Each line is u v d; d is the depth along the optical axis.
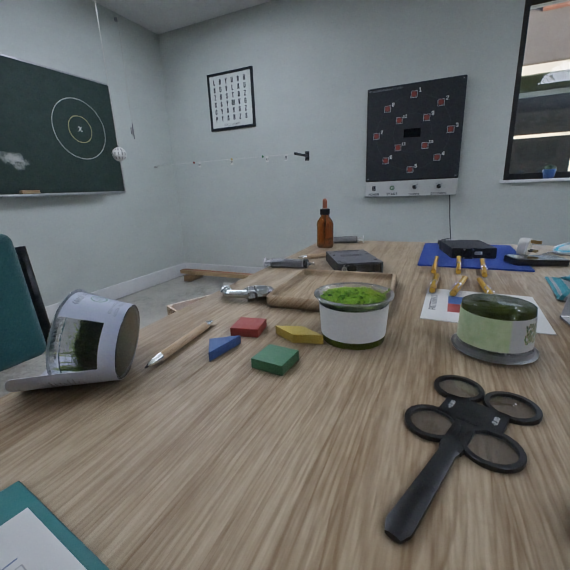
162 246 3.639
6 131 2.263
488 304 0.378
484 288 0.586
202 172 3.569
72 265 2.754
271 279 0.740
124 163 3.129
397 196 2.775
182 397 0.329
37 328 0.811
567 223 2.406
